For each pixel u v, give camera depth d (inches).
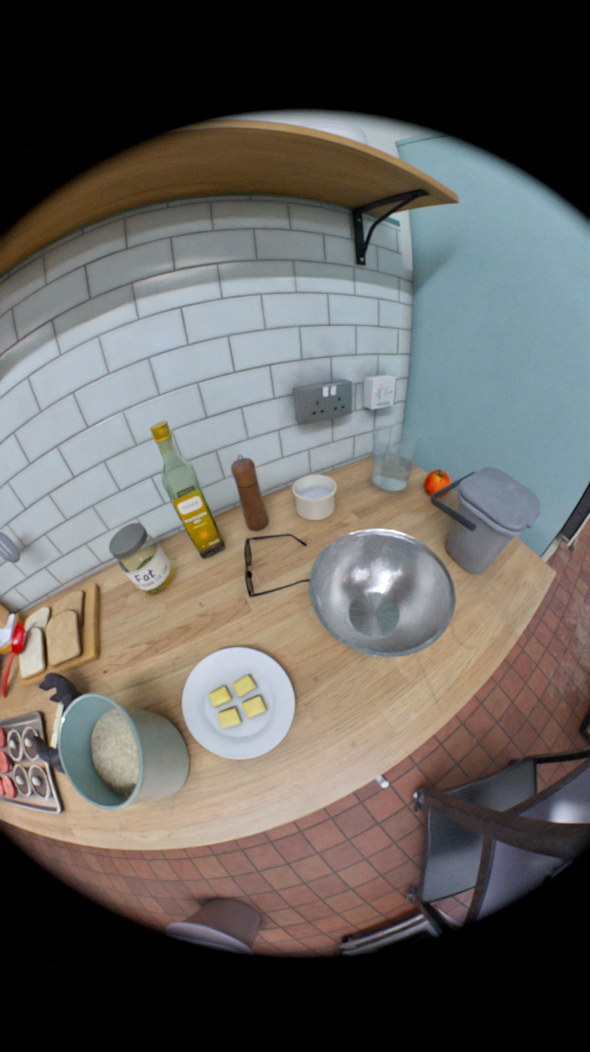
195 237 7.59
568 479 13.34
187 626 15.82
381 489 25.01
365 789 27.37
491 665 11.84
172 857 14.08
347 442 26.60
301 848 19.25
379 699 11.81
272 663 13.24
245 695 12.30
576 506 14.11
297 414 20.93
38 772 4.92
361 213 8.93
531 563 16.61
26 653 11.21
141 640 14.95
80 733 7.06
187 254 8.40
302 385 19.80
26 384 7.78
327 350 18.49
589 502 12.17
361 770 9.04
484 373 16.49
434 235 9.96
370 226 10.36
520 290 8.31
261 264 11.11
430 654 13.23
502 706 32.63
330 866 15.75
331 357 19.12
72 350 8.79
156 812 6.54
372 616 15.51
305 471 26.30
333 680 12.91
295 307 14.69
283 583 17.99
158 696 12.17
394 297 16.81
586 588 44.77
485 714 32.64
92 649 13.36
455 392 20.47
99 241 4.19
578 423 10.55
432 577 14.13
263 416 20.04
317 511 21.40
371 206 7.57
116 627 15.61
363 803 25.39
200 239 7.87
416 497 23.78
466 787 19.57
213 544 19.41
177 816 6.66
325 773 9.12
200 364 14.69
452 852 10.90
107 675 12.77
